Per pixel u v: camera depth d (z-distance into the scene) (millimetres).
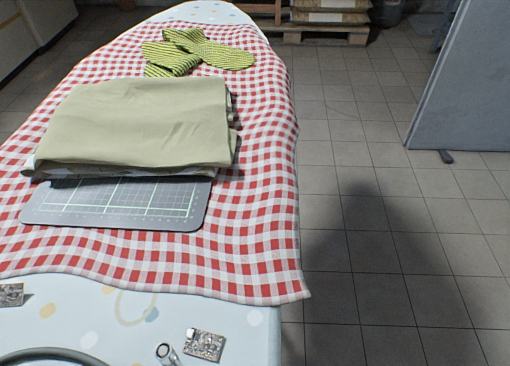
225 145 455
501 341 1119
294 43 2642
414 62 2482
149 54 645
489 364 1070
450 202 1540
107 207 395
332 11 2480
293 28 2555
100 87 528
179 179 428
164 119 470
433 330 1142
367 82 2276
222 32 748
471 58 1403
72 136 440
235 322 307
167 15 817
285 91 580
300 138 1853
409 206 1522
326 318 1167
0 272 338
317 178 1640
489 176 1660
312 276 1277
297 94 2164
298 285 337
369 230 1428
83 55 2511
